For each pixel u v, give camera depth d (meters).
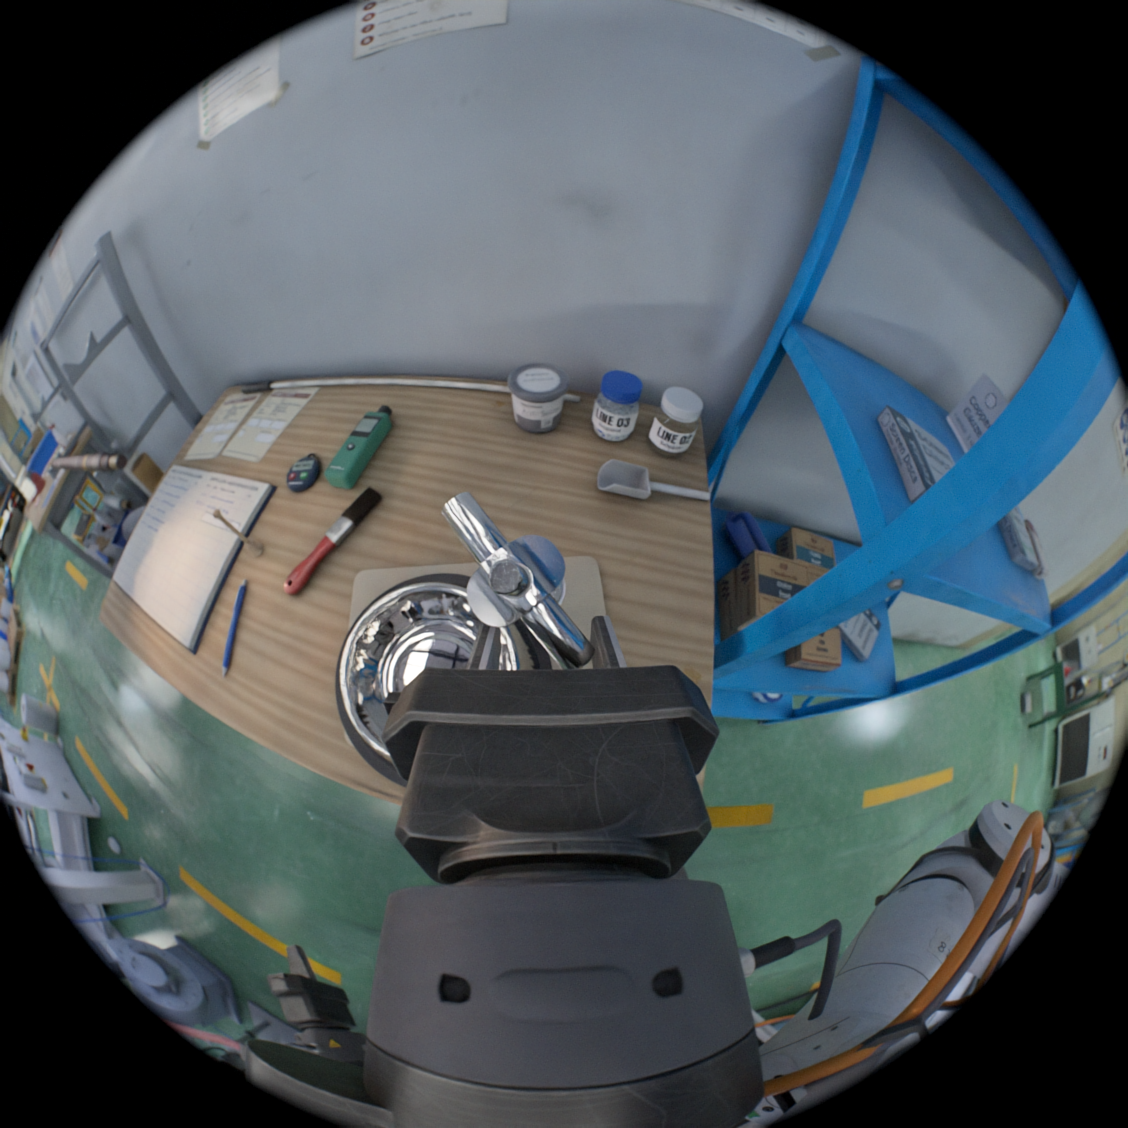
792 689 0.624
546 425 0.534
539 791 0.084
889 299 0.289
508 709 0.108
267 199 0.252
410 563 0.441
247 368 0.604
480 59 0.111
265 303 0.453
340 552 0.442
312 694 0.359
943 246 0.151
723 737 1.163
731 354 0.490
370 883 0.852
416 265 0.425
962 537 0.143
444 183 0.299
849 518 0.748
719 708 1.061
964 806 0.861
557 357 0.570
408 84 0.134
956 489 0.137
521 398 0.481
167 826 0.717
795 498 0.746
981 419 0.262
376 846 0.924
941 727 1.119
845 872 0.855
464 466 0.513
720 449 0.616
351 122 0.173
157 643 0.349
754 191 0.246
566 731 0.104
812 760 1.110
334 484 0.478
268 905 0.701
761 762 1.117
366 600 0.411
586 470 0.520
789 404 0.538
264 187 0.227
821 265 0.289
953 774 0.979
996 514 0.113
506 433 0.546
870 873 0.825
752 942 0.759
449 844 0.071
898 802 0.973
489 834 0.069
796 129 0.132
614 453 0.539
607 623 0.180
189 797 0.832
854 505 0.258
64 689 0.763
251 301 0.441
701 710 0.113
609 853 0.064
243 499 0.458
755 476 0.722
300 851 0.859
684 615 0.430
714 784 1.086
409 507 0.478
